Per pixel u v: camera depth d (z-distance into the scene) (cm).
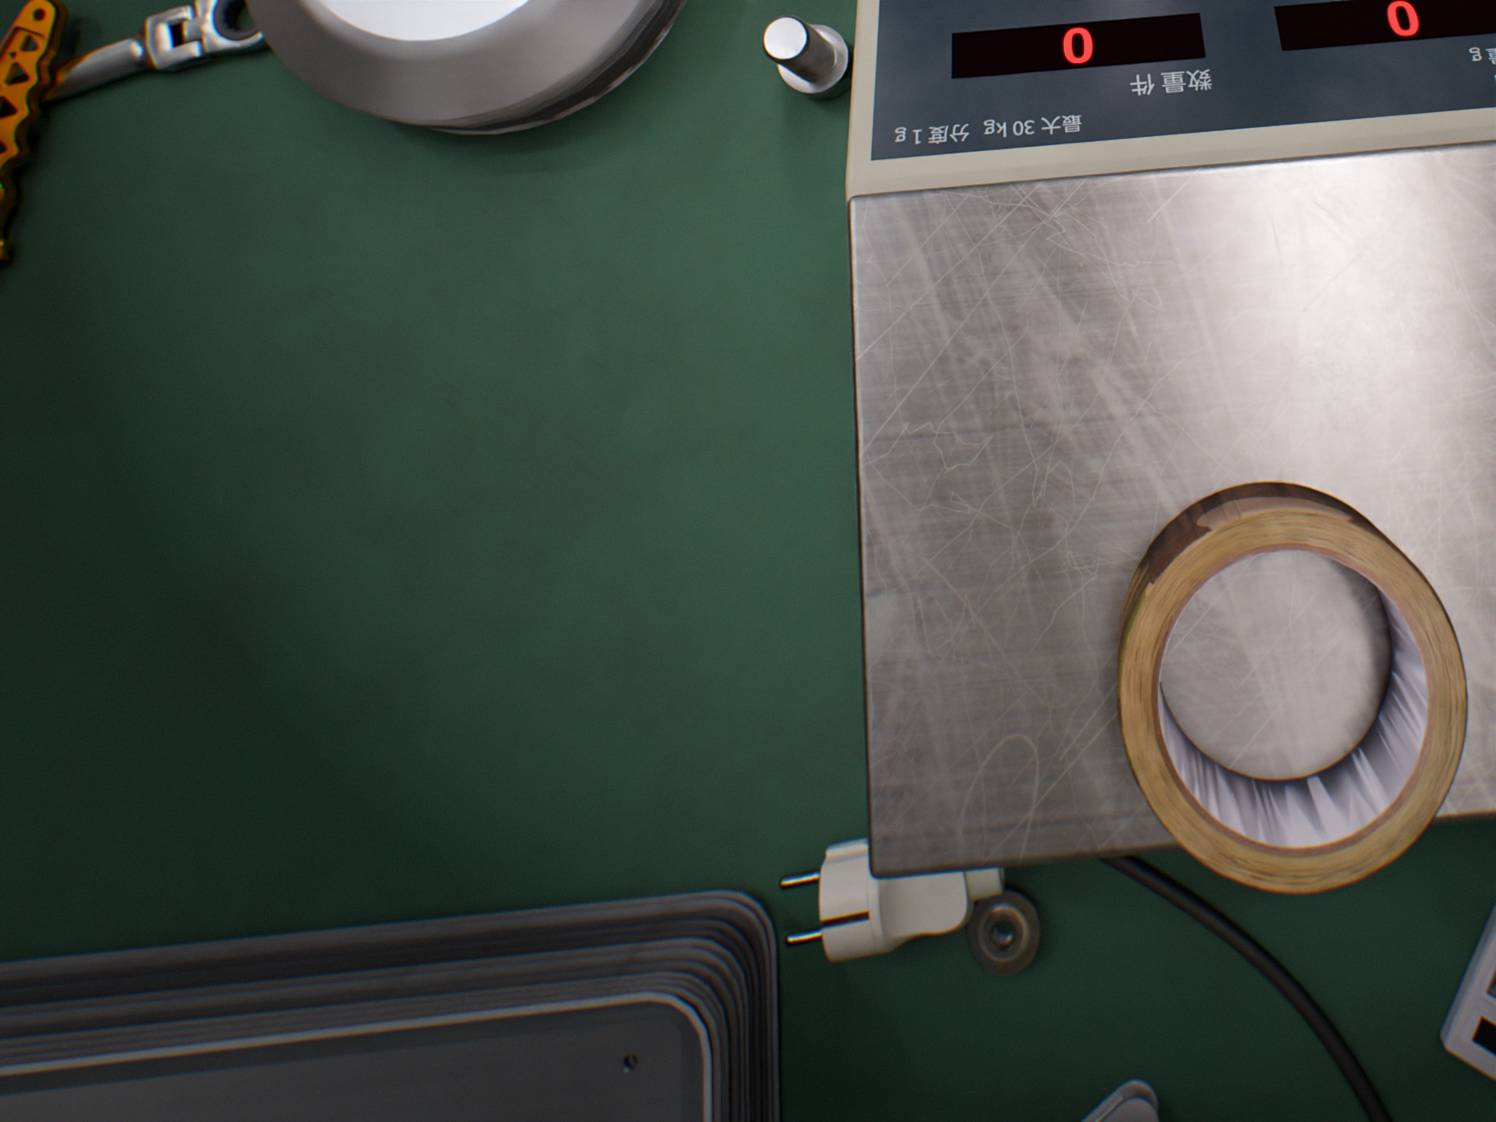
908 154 47.2
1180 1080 47.7
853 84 49.4
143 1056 40.1
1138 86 48.8
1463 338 43.3
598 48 52.2
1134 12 50.9
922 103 48.6
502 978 42.7
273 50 56.3
